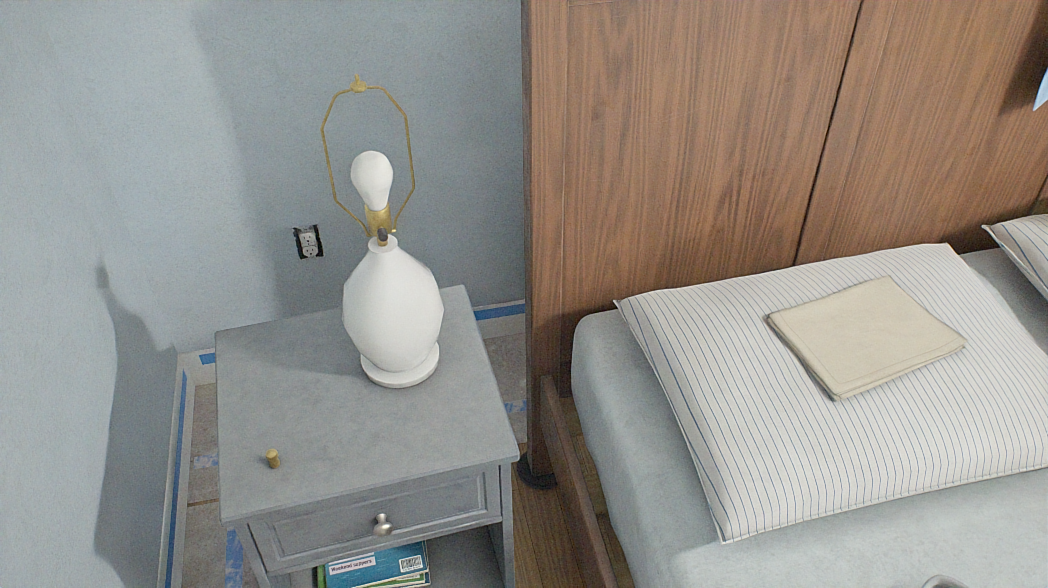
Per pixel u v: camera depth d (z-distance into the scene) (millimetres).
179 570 1891
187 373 2230
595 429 1604
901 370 1358
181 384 2171
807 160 1616
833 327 1425
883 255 1602
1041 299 1691
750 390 1358
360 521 1411
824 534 1326
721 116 1508
